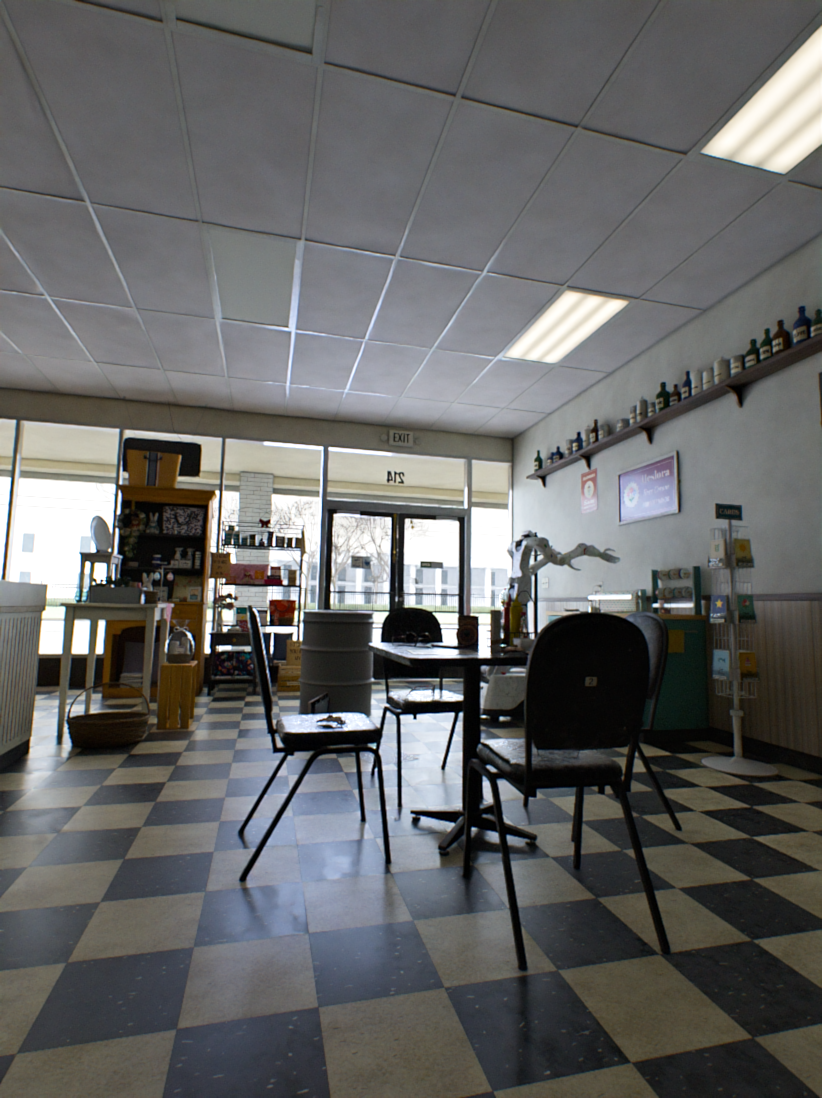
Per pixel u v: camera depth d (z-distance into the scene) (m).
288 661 6.180
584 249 3.621
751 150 2.820
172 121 2.714
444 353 5.146
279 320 4.607
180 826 2.343
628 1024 1.273
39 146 2.881
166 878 1.902
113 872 1.936
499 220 3.364
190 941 1.552
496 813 1.666
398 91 2.533
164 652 4.581
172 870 1.959
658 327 4.598
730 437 4.034
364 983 1.394
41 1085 1.084
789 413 3.581
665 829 2.412
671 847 2.230
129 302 4.370
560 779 1.650
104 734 3.555
